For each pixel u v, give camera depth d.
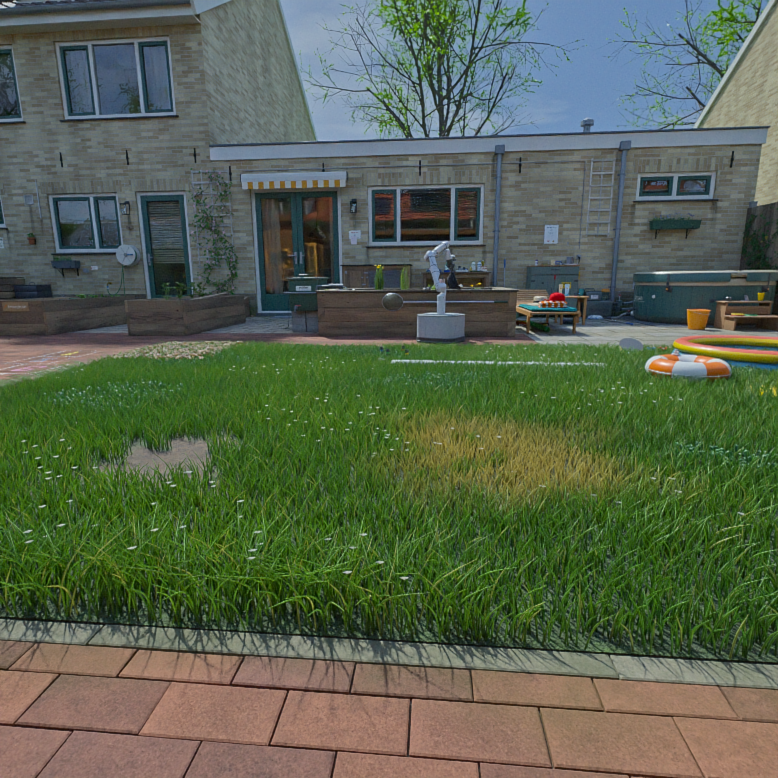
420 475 1.681
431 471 1.643
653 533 1.265
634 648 0.934
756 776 0.696
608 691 0.840
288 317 9.100
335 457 1.801
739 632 0.974
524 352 4.247
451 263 5.802
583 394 2.737
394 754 0.734
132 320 6.335
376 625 0.991
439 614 0.984
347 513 1.339
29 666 0.905
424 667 0.903
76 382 3.119
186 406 2.555
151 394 2.670
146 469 1.841
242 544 1.187
